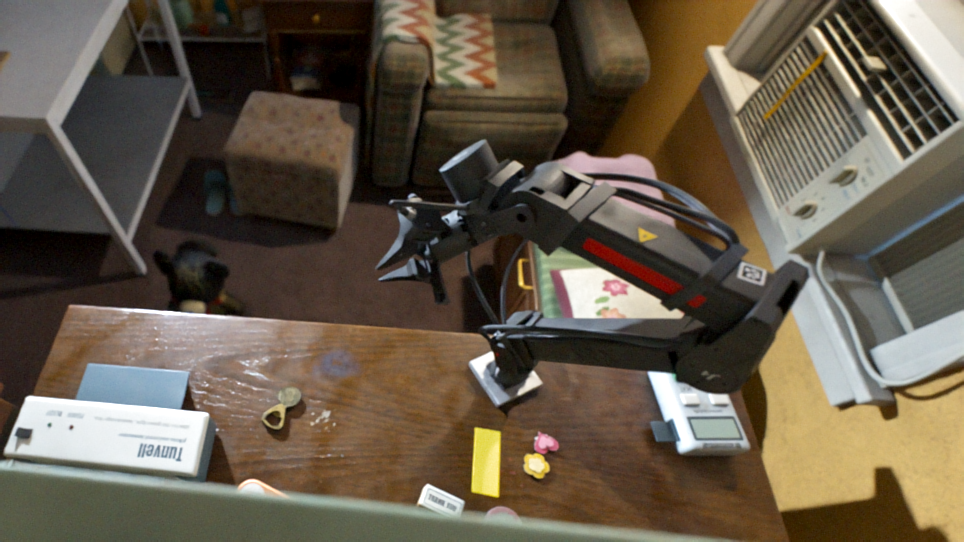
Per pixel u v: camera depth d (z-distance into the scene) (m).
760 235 1.058
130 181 1.843
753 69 1.159
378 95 1.677
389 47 1.496
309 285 1.843
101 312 0.920
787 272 0.410
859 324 0.833
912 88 0.727
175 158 2.223
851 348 0.813
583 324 0.603
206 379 0.840
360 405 0.801
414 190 2.042
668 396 0.745
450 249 0.607
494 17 1.767
